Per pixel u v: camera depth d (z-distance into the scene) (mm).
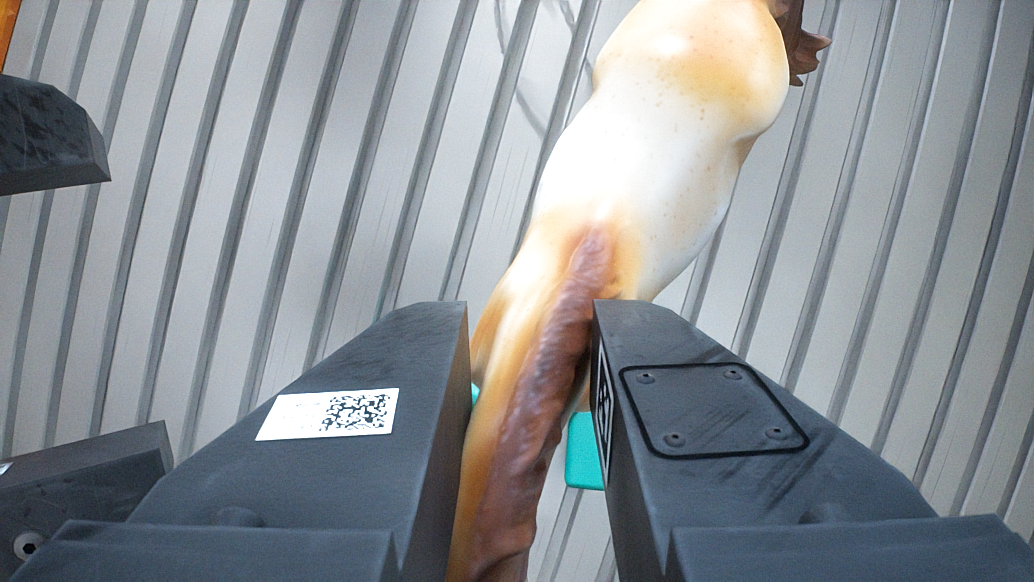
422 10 337
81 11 347
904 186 333
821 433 77
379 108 353
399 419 83
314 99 343
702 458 73
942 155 326
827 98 327
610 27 332
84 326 360
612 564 360
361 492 68
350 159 344
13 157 94
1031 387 331
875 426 338
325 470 72
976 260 328
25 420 367
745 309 349
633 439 77
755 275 348
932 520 53
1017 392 331
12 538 95
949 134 325
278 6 341
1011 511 336
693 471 71
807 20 325
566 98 347
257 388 368
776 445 75
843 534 52
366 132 344
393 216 345
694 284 350
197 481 70
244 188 356
